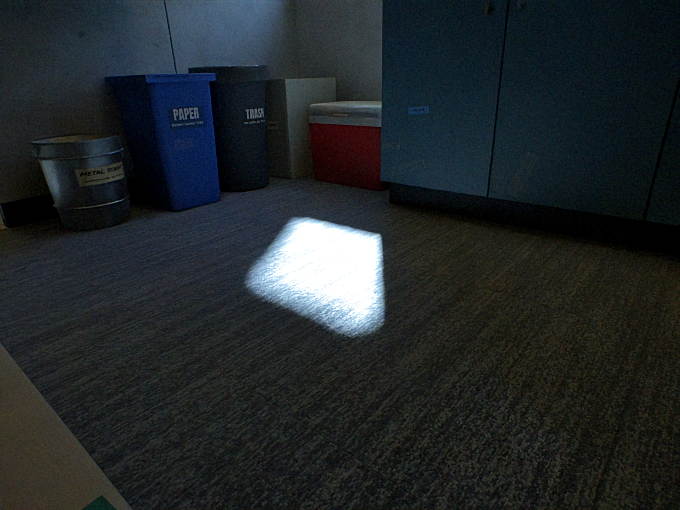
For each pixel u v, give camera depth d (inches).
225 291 43.32
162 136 65.02
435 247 52.51
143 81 61.05
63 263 51.41
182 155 68.07
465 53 53.63
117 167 62.85
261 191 81.18
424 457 23.88
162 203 71.67
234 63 87.48
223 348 34.15
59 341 35.80
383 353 32.89
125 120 70.47
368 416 26.87
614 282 42.55
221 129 76.13
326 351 33.35
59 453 9.35
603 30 44.00
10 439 9.76
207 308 40.21
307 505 21.42
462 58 54.06
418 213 65.45
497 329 35.46
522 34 48.88
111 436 25.99
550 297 40.15
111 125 72.34
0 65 59.57
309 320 37.67
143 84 62.25
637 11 41.82
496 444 24.56
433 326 36.18
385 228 59.54
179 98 65.22
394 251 51.73
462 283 43.36
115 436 25.99
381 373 30.70
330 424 26.35
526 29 48.46
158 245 56.08
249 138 77.85
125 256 52.88
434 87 57.65
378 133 74.38
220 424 26.63
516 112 51.94
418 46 57.29
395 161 65.40
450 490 21.94
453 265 47.46
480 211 61.51
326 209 68.91
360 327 36.38
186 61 79.70
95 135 67.07
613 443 24.37
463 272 45.73
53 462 9.13
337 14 89.75
